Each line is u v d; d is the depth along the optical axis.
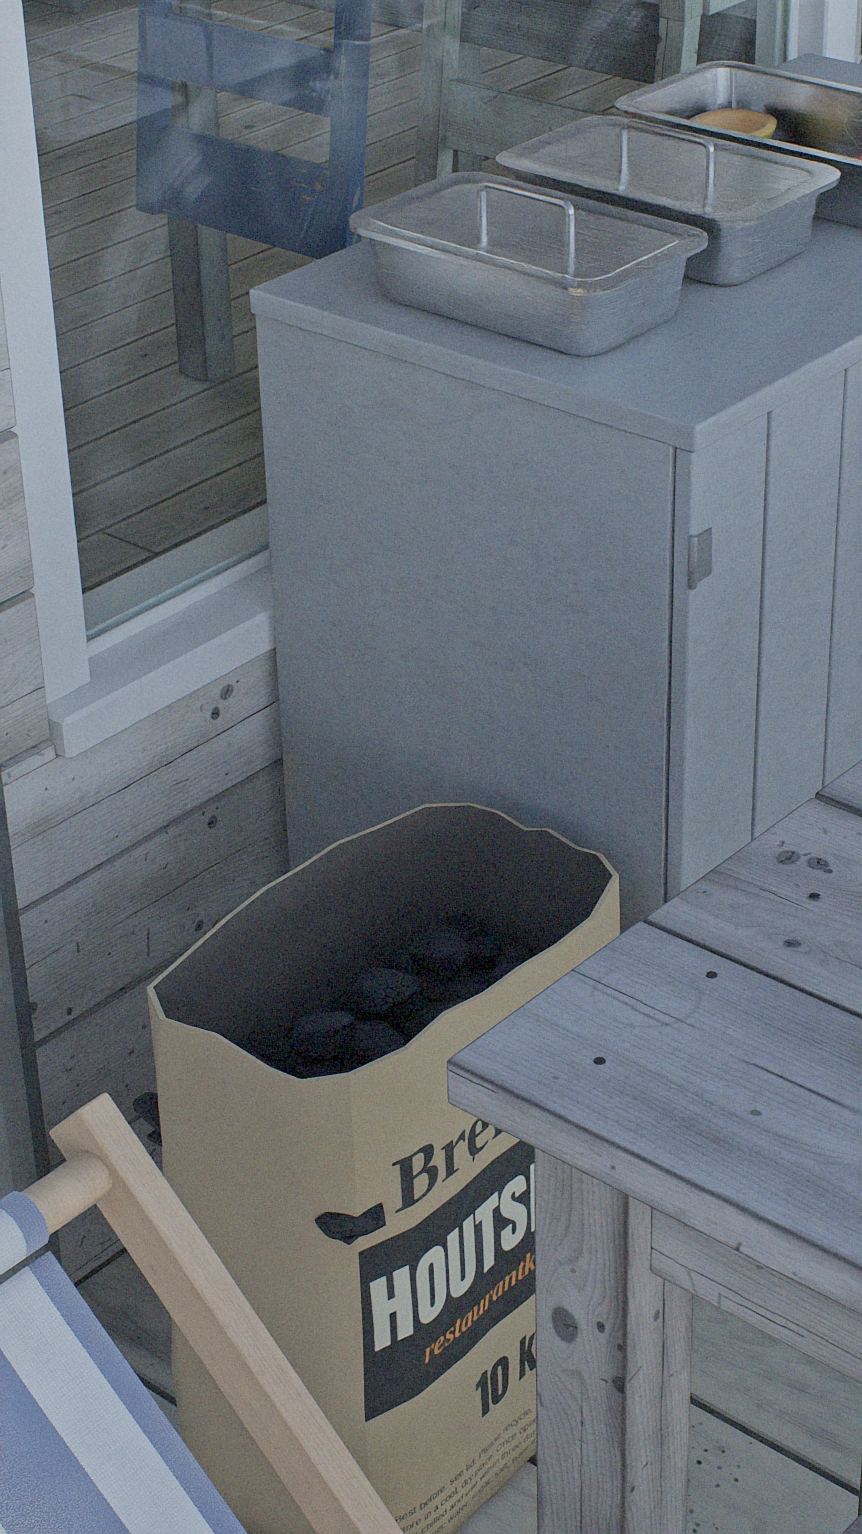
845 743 2.384
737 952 1.548
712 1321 2.525
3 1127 2.303
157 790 2.449
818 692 2.319
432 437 2.228
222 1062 2.041
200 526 3.959
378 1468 2.182
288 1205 2.060
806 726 2.322
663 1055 1.467
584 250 2.161
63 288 4.770
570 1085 1.447
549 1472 1.618
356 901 2.303
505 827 2.303
